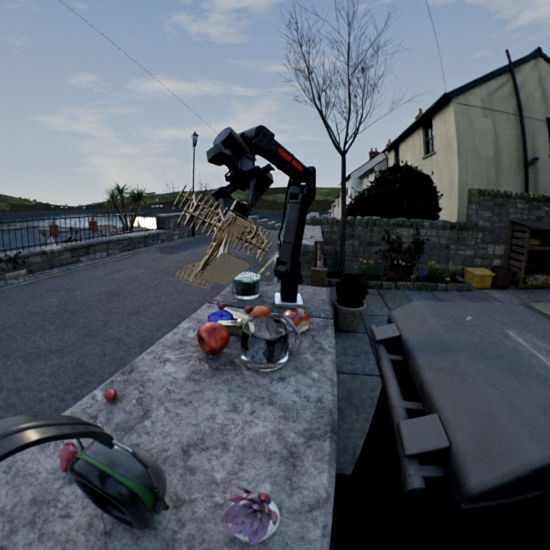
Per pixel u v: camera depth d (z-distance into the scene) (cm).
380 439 38.7
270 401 32.7
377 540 17.4
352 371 150.2
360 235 379.0
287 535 11.4
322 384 36.2
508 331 27.7
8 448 5.4
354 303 211.9
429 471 13.7
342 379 142.7
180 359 43.5
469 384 20.1
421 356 31.7
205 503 15.2
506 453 8.8
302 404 31.6
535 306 175.6
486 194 290.9
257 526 11.4
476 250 305.1
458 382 21.7
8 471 11.5
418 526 12.1
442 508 10.8
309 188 70.1
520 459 7.2
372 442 43.4
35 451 16.0
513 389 15.2
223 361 43.8
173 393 33.4
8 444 5.6
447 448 14.6
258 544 10.6
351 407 114.3
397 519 16.6
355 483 43.9
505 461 8.2
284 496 16.1
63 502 11.1
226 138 50.4
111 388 32.3
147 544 9.5
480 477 8.7
